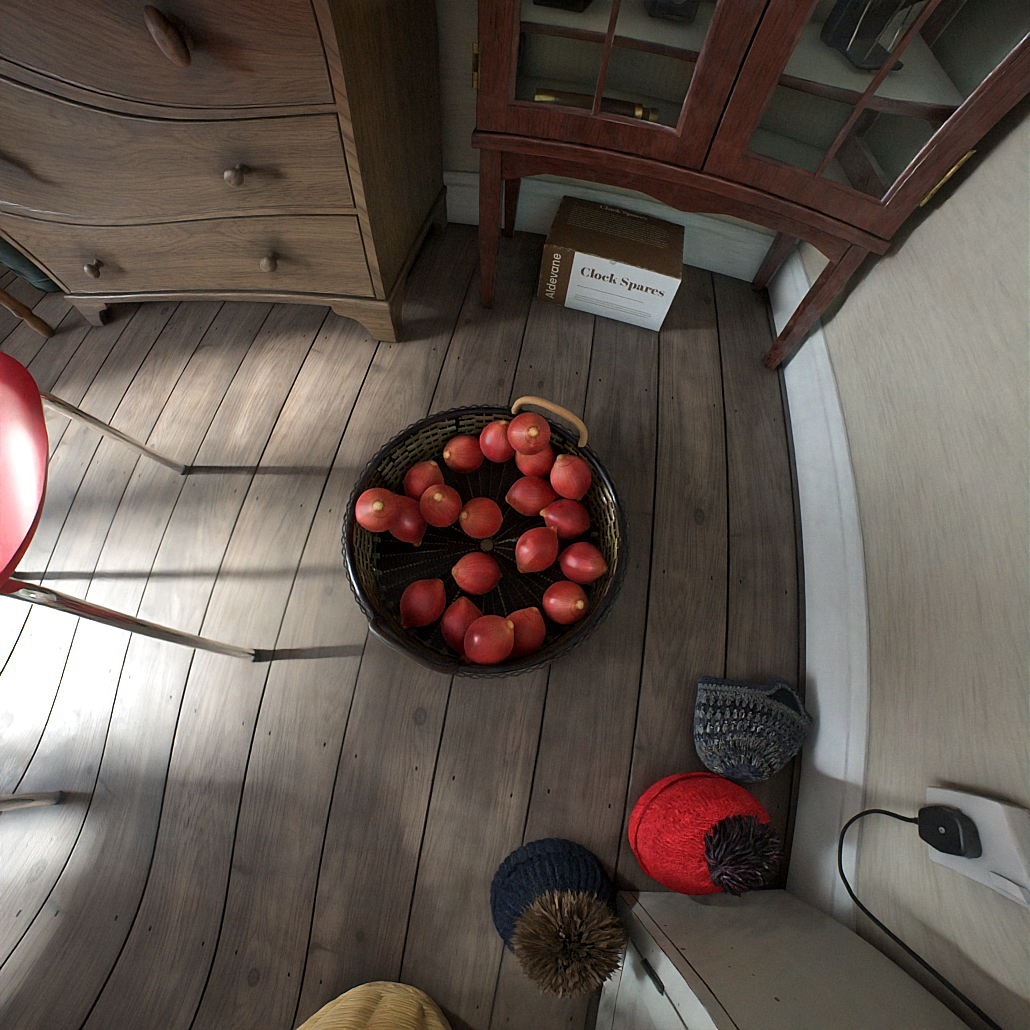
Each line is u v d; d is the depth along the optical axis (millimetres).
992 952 360
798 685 759
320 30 404
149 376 913
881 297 680
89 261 764
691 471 899
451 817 655
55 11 437
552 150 620
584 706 729
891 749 529
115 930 533
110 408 877
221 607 744
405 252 897
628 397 952
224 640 725
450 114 857
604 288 958
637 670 755
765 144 690
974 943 371
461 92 803
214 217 675
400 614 762
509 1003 544
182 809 613
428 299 1022
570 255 901
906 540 594
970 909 375
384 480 795
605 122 564
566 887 520
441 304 1018
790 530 867
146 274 807
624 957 513
